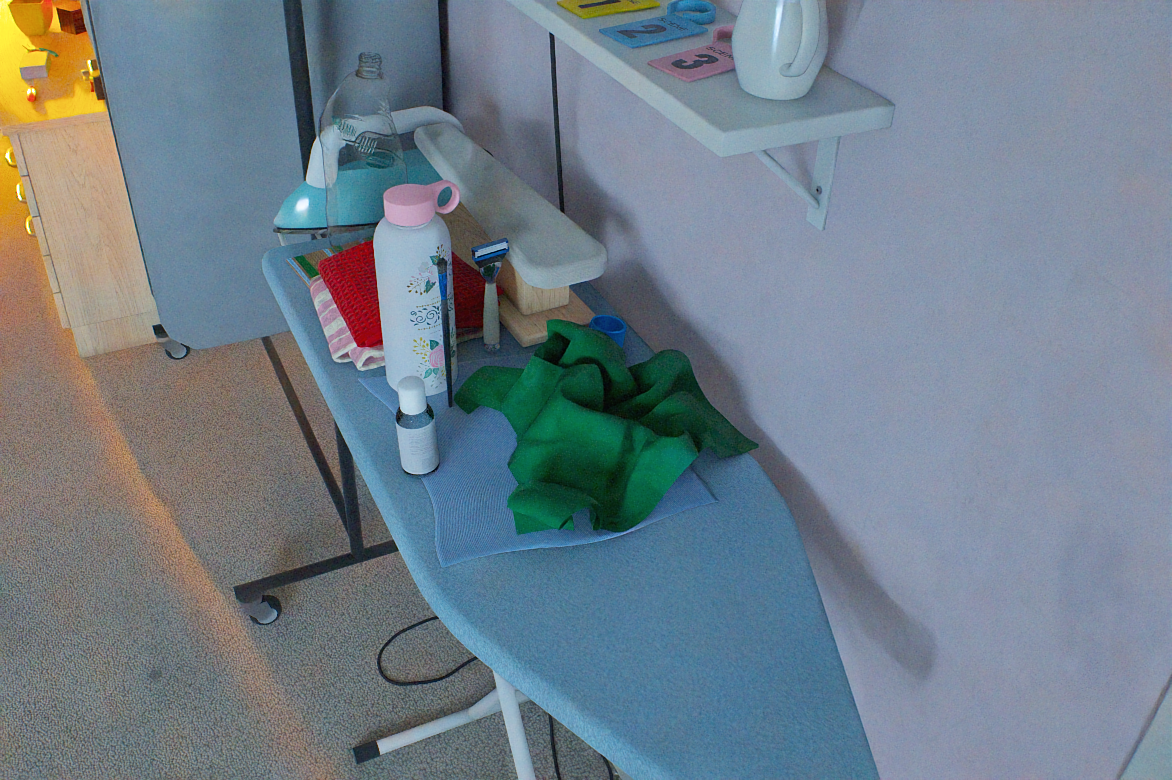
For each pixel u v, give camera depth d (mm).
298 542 2210
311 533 2232
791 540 1002
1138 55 650
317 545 2205
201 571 2134
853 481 1029
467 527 998
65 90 2483
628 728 830
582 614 921
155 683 1911
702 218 1165
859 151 908
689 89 859
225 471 2375
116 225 2555
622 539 995
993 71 756
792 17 804
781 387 1104
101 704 1869
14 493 2290
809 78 839
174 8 1484
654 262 1289
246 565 2152
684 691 860
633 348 1246
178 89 1557
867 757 816
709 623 918
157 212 1654
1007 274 791
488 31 1587
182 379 2640
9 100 2428
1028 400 801
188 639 1995
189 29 1503
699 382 1259
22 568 2118
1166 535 715
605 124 1319
